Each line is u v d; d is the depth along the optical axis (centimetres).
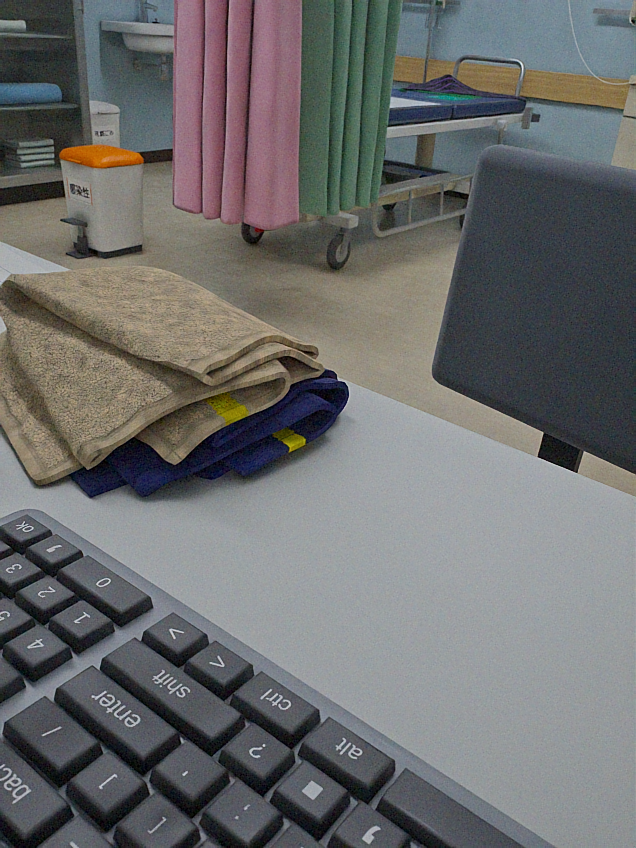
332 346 247.1
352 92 237.7
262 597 33.0
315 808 22.1
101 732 24.1
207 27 208.3
